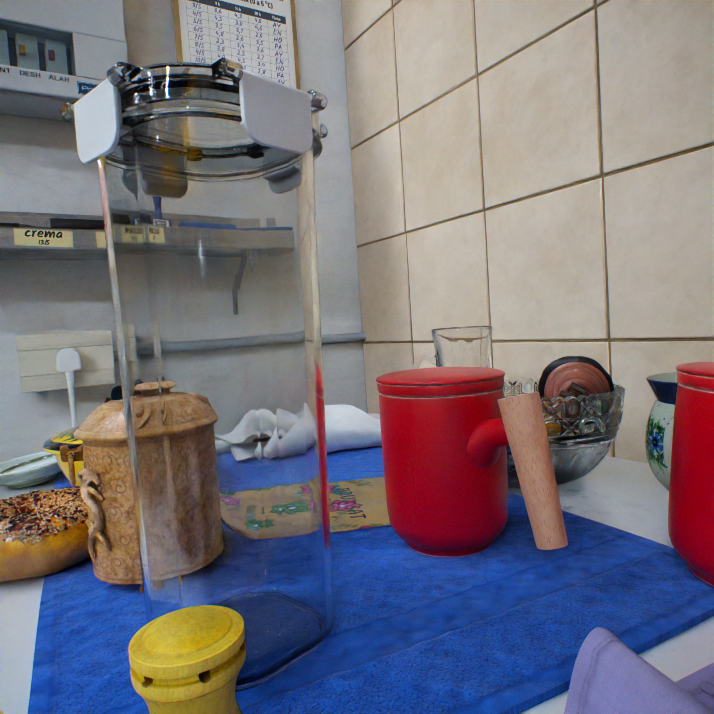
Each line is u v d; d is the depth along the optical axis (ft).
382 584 1.090
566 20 2.287
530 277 2.551
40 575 1.218
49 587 1.172
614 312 2.210
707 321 1.918
